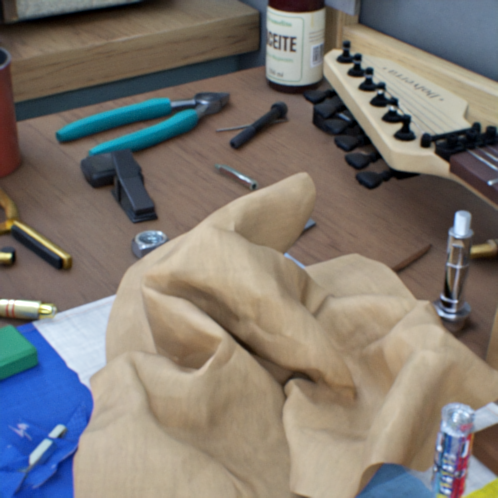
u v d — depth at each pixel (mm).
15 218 680
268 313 491
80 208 709
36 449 489
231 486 452
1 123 730
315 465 456
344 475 454
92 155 764
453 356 456
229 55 1023
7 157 746
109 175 732
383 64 742
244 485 466
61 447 494
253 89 897
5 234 677
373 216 703
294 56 868
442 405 469
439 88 708
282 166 768
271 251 499
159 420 477
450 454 380
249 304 491
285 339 494
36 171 757
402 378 448
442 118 667
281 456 486
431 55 829
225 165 754
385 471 486
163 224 691
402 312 519
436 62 815
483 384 465
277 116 834
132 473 434
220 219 495
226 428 487
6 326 563
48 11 953
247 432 492
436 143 635
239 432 491
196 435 481
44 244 650
